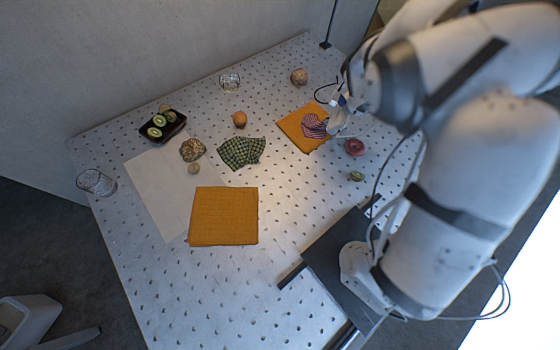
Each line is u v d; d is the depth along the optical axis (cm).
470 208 22.8
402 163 88.7
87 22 70.0
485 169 20.0
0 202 152.8
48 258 136.4
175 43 92.2
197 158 87.0
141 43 84.1
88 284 130.2
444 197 24.3
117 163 84.9
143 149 88.3
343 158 89.1
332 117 79.9
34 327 109.8
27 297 115.0
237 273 67.4
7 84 68.7
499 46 19.6
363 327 59.6
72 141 89.4
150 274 66.6
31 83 72.2
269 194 80.5
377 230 72.6
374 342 120.8
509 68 20.4
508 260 143.9
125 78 89.8
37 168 94.0
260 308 63.2
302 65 117.1
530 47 19.6
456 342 121.9
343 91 108.2
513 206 21.2
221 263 68.7
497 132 18.6
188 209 76.8
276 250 71.0
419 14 27.0
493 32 20.1
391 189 82.9
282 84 109.4
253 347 58.8
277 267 68.6
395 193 82.1
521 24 19.6
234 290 65.2
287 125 95.1
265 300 64.2
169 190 80.0
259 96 104.8
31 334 109.7
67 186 110.1
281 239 72.8
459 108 21.6
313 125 90.6
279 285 64.4
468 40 20.5
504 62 20.2
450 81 21.1
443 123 22.6
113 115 98.1
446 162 22.6
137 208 76.4
